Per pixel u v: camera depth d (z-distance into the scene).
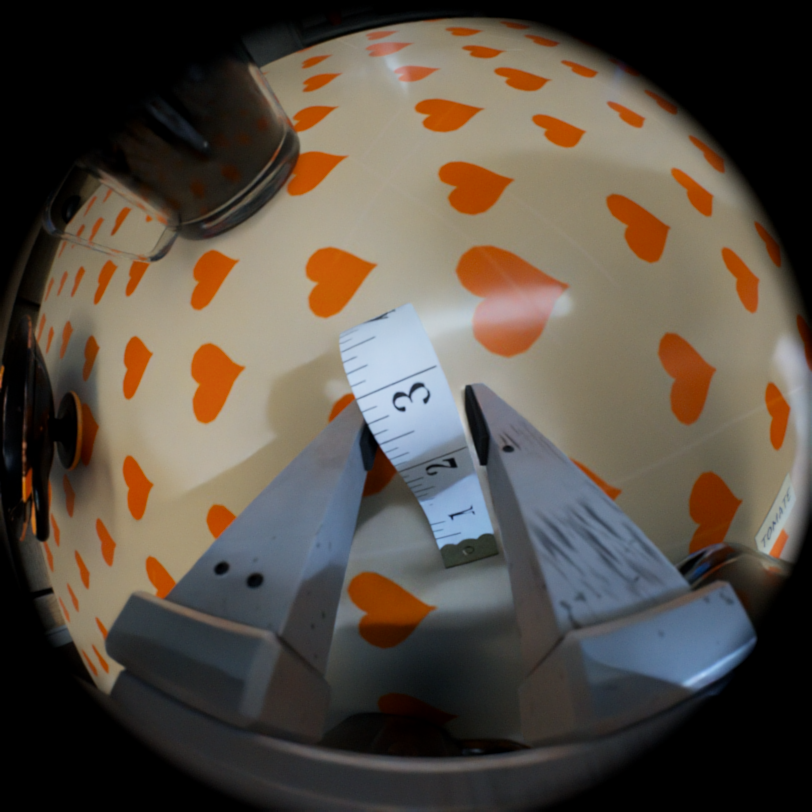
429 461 0.080
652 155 0.093
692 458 0.087
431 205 0.111
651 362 0.092
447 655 0.098
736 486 0.080
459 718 0.094
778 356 0.076
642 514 0.090
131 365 0.136
